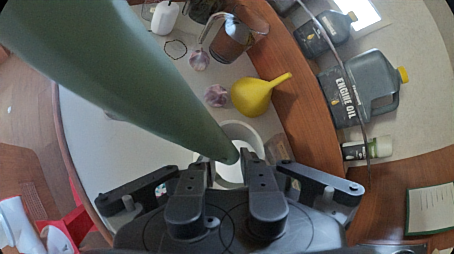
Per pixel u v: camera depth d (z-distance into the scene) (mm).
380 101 309
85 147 192
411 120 217
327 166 374
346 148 361
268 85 330
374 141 280
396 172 254
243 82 361
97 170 198
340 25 252
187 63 335
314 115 359
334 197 52
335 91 314
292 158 417
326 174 66
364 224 214
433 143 134
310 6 352
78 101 192
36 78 453
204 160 107
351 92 255
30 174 303
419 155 195
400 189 195
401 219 126
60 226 186
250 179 63
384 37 208
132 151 242
